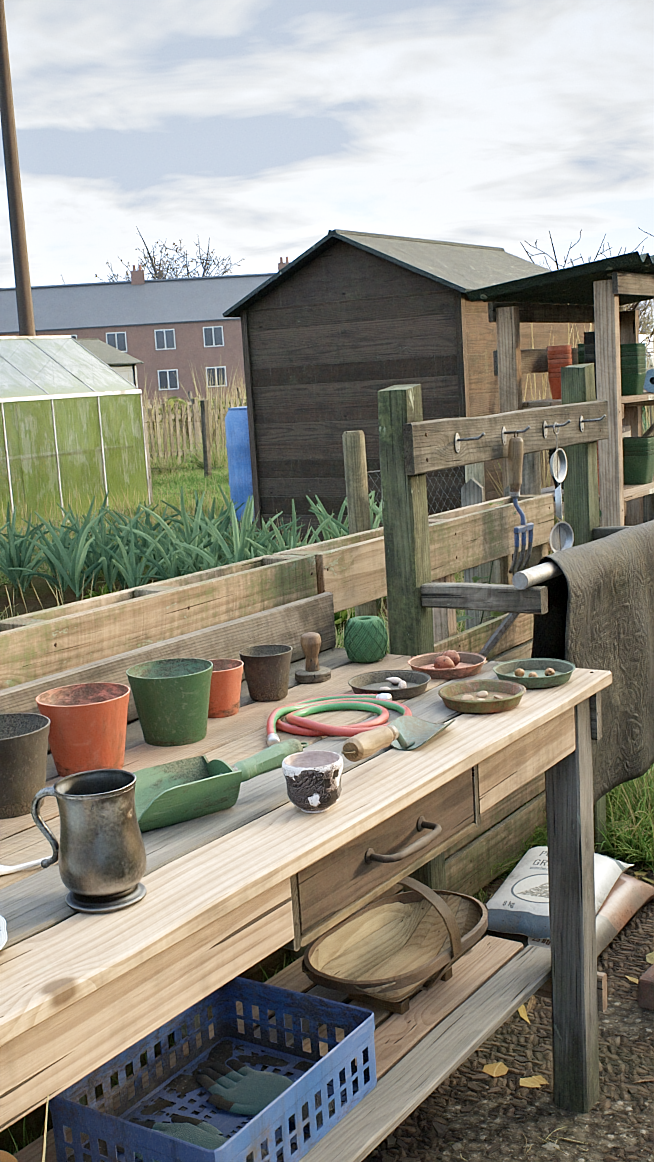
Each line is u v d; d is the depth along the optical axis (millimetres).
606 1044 2455
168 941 1238
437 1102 2295
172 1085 1924
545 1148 2135
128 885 1287
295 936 1465
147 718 1858
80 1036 1182
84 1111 1676
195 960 1317
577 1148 2129
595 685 2099
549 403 4455
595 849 3349
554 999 2224
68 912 1289
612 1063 2386
